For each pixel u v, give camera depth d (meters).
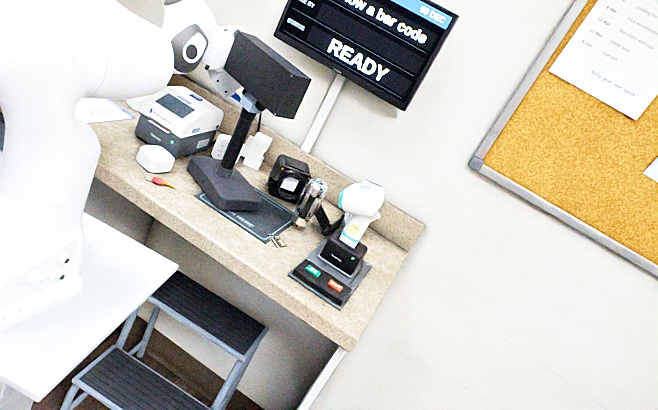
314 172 1.441
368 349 1.555
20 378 0.599
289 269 1.071
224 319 1.526
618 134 1.152
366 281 1.171
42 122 0.584
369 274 1.204
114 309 0.750
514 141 1.235
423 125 1.317
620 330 1.276
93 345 0.683
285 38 1.313
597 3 1.098
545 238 1.282
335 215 1.394
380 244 1.367
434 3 1.164
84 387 1.390
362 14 1.227
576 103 1.166
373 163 1.393
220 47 1.183
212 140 1.365
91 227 0.881
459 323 1.426
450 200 1.343
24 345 0.637
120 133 1.240
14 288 0.651
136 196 1.077
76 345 0.670
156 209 1.067
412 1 1.179
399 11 1.195
